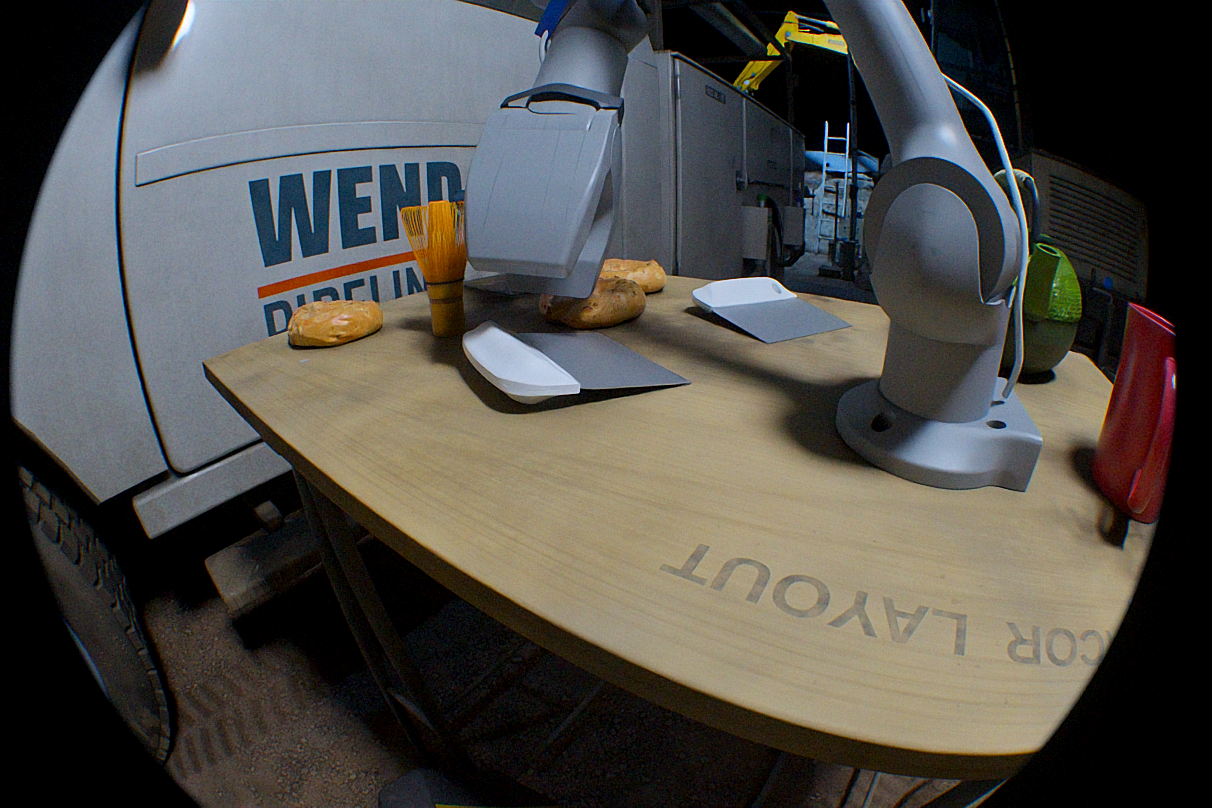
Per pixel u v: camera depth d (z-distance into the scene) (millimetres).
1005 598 107
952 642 100
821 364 321
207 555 1120
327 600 1054
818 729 87
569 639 128
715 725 107
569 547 161
